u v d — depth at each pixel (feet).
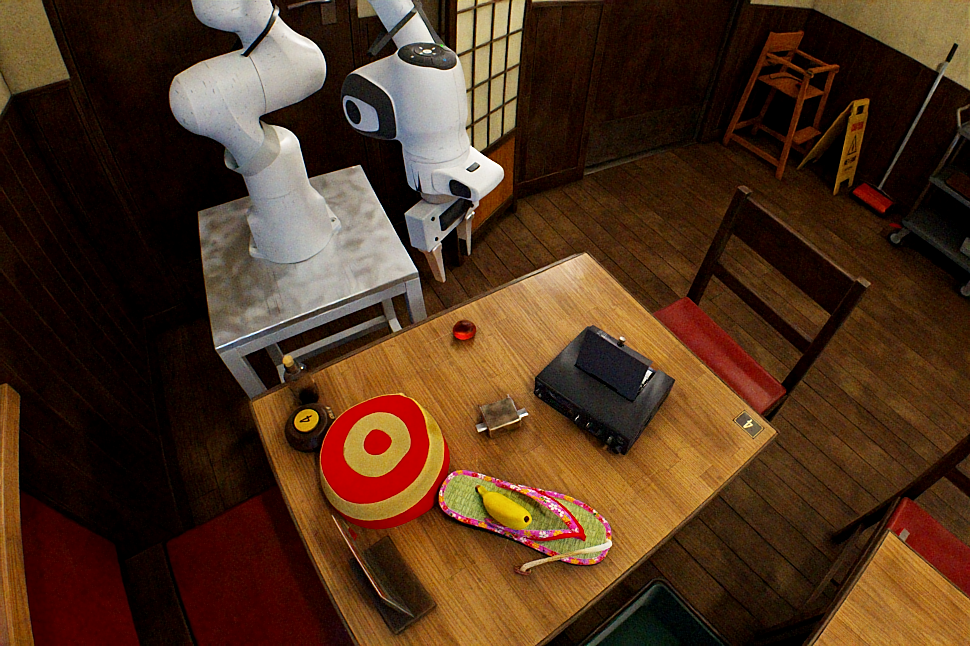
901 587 2.145
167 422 3.277
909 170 9.585
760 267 7.497
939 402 6.310
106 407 2.319
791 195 9.380
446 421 2.243
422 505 1.852
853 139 9.461
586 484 2.219
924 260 8.964
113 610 1.267
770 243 3.889
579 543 1.957
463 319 2.724
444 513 1.915
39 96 2.081
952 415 6.183
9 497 0.765
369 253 2.728
